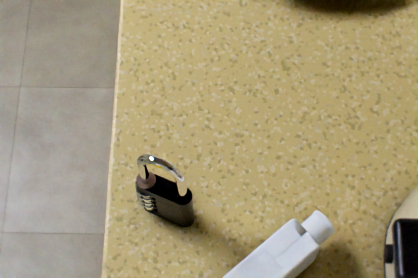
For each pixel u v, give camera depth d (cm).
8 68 166.1
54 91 164.0
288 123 61.5
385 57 63.6
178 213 55.6
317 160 60.3
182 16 65.2
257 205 59.0
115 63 166.3
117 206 59.0
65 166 157.7
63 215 153.8
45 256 150.8
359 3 65.5
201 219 58.6
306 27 64.7
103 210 154.1
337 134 61.1
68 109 162.4
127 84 62.9
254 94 62.4
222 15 65.2
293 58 63.6
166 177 59.9
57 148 159.1
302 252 52.8
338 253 57.5
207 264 57.3
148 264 57.3
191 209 55.4
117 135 61.2
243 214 58.7
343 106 62.0
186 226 58.2
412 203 49.4
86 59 166.7
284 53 63.8
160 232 58.2
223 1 65.7
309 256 52.9
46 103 162.9
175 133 61.2
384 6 65.4
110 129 160.6
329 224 54.9
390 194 59.2
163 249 57.8
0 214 154.0
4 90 164.1
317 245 53.2
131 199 59.2
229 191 59.4
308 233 53.6
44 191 155.7
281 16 65.1
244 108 62.0
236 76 63.0
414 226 41.4
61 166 157.7
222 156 60.5
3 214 154.0
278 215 58.7
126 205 59.1
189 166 60.2
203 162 60.3
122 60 63.7
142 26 64.8
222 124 61.5
